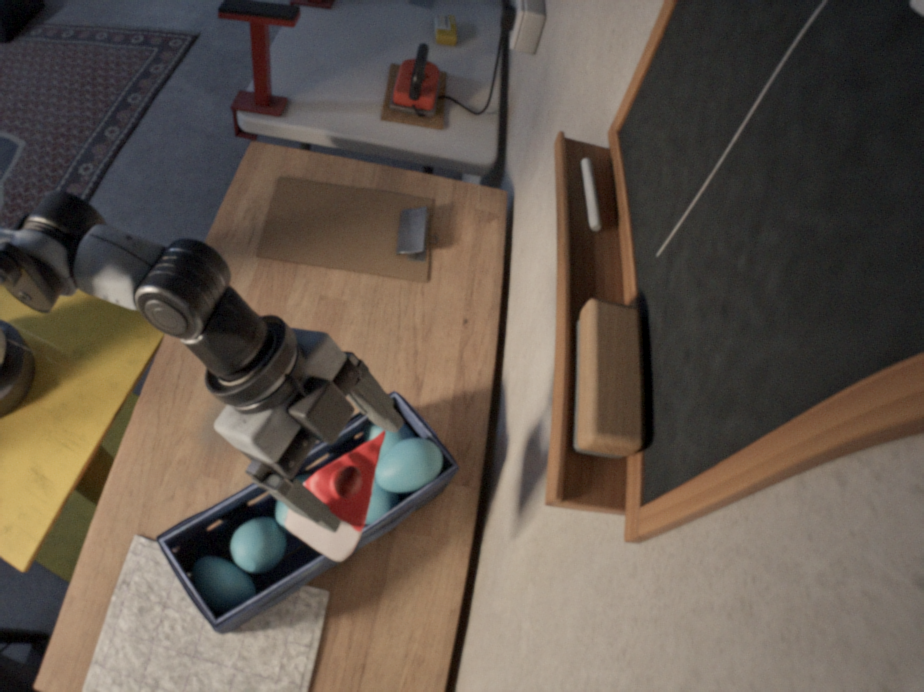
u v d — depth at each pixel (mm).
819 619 161
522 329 756
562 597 385
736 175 269
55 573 1309
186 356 801
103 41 2632
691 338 293
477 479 715
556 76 816
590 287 406
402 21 1446
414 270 895
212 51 2592
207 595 570
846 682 151
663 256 352
